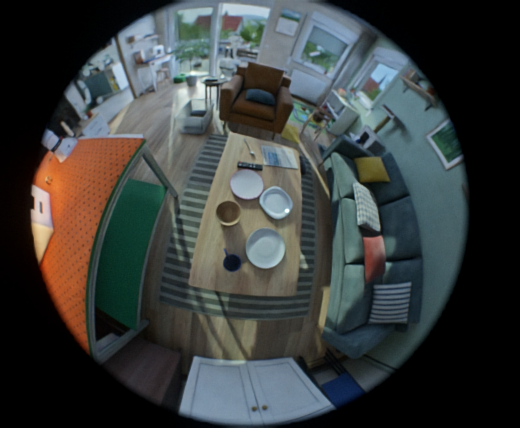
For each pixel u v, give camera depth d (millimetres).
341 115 1693
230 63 2451
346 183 1041
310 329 879
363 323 585
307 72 1818
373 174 963
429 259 441
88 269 233
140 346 405
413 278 451
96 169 367
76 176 318
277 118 1250
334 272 940
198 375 391
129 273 610
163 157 1229
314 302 995
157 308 731
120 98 1592
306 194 1400
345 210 986
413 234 569
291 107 1086
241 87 1313
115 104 1487
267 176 847
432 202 501
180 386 333
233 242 661
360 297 654
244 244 668
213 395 249
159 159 1211
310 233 1241
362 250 800
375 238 781
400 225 712
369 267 674
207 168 1274
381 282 732
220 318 823
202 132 1450
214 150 1373
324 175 1596
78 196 299
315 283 1068
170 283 842
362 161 1081
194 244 1002
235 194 734
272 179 846
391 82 681
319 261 1157
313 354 756
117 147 433
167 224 1011
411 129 655
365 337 429
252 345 760
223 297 894
